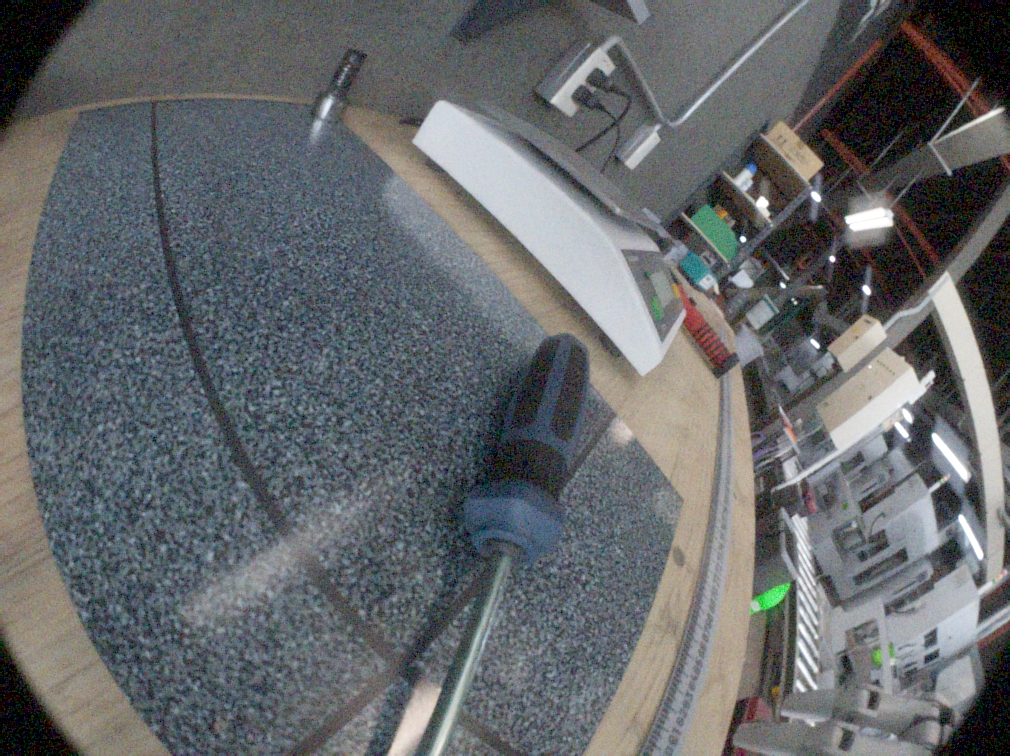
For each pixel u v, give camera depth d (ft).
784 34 1.744
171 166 0.334
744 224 7.910
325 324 0.385
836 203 14.282
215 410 0.252
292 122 0.622
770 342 33.800
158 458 0.195
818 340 43.724
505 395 0.501
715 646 0.442
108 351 0.192
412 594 0.272
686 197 5.798
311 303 0.388
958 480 11.231
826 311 34.923
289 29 0.517
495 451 0.430
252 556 0.210
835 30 2.015
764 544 4.896
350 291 0.439
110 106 0.261
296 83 0.701
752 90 2.819
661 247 1.542
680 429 0.820
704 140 3.550
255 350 0.310
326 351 0.366
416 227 0.632
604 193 0.711
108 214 0.229
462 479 0.379
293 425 0.297
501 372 0.526
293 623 0.199
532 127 0.907
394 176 0.719
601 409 0.631
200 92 0.488
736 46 1.743
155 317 0.244
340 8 0.551
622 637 0.359
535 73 1.288
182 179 0.340
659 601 0.440
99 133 0.233
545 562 0.373
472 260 0.676
